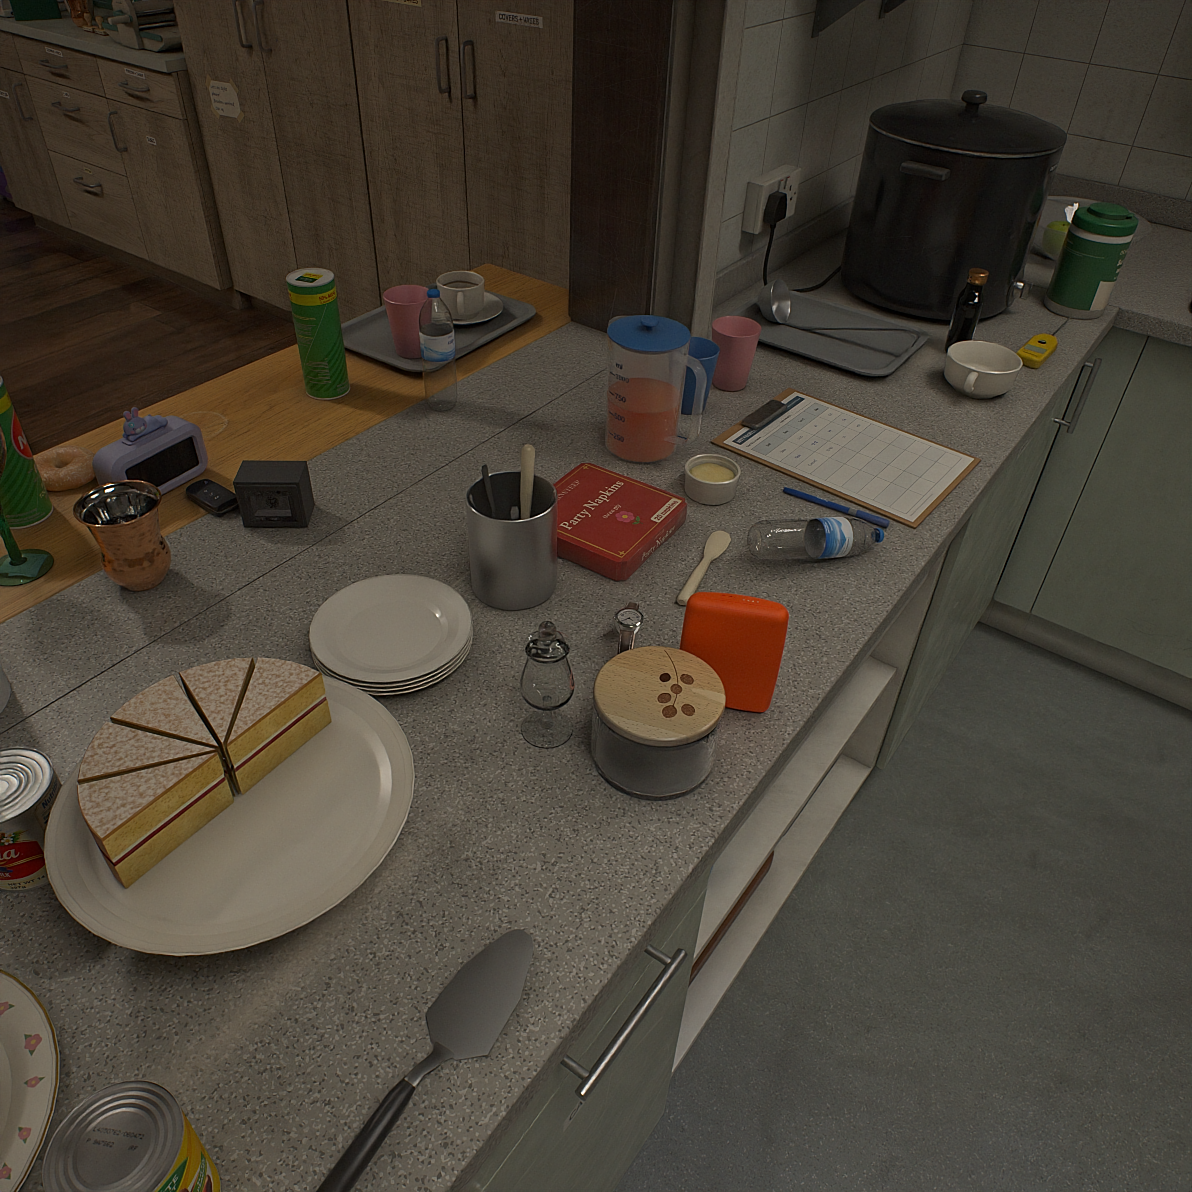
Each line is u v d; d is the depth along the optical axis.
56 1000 0.716
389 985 0.736
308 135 3.048
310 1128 0.655
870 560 1.181
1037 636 2.411
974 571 1.837
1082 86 2.206
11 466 1.116
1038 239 2.126
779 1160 1.475
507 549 1.024
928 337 1.698
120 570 1.046
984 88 2.326
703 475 1.273
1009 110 1.683
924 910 1.824
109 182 3.765
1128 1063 1.611
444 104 2.665
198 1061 0.686
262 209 3.374
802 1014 1.656
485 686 0.988
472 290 1.617
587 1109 0.985
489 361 1.558
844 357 1.612
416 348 1.532
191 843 0.731
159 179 3.555
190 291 3.914
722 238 1.703
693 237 1.540
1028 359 1.610
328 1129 0.655
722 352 1.464
